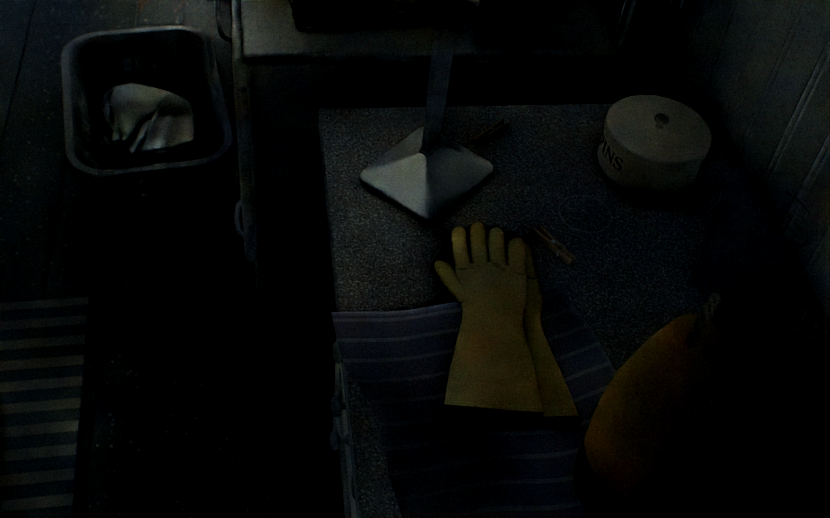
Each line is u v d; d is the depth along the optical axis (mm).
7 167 2573
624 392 872
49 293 2291
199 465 2011
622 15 1542
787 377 1121
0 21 3017
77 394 2096
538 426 1064
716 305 817
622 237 1281
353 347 1117
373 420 1052
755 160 1379
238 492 1976
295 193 1710
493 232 1246
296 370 2103
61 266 2351
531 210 1302
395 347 1122
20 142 2644
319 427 2098
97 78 2620
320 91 1551
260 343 2241
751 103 1384
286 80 1526
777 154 1319
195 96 2704
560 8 1645
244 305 2315
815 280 1240
